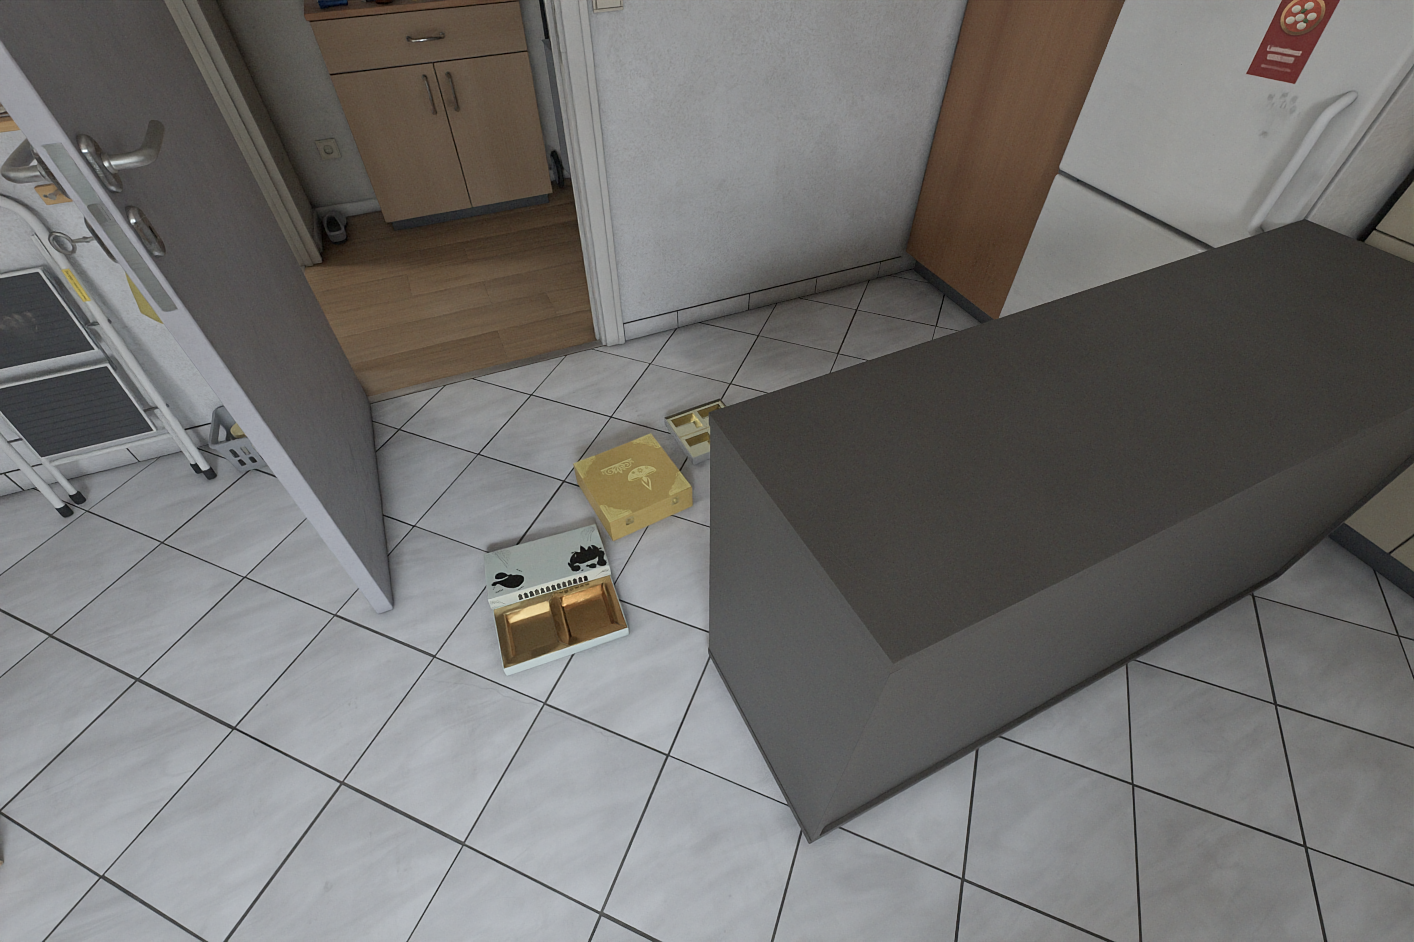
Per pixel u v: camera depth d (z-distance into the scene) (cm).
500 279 268.3
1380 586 164.0
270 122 269.4
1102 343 104.8
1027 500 82.0
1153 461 86.5
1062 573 74.4
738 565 105.9
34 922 117.3
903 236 257.5
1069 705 143.4
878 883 120.5
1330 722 140.5
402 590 165.1
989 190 212.9
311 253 274.8
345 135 287.2
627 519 171.9
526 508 183.5
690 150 198.9
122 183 85.8
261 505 185.0
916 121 223.5
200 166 122.1
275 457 118.7
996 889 119.8
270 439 115.8
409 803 130.6
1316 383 97.3
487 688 147.1
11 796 132.1
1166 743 137.6
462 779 133.7
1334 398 94.9
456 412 211.8
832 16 188.1
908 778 126.9
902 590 73.0
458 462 196.1
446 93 265.1
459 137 278.0
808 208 230.6
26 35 76.3
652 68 178.6
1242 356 102.1
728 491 98.2
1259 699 144.1
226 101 229.0
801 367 226.7
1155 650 152.3
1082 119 166.8
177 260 98.4
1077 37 171.2
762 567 95.3
